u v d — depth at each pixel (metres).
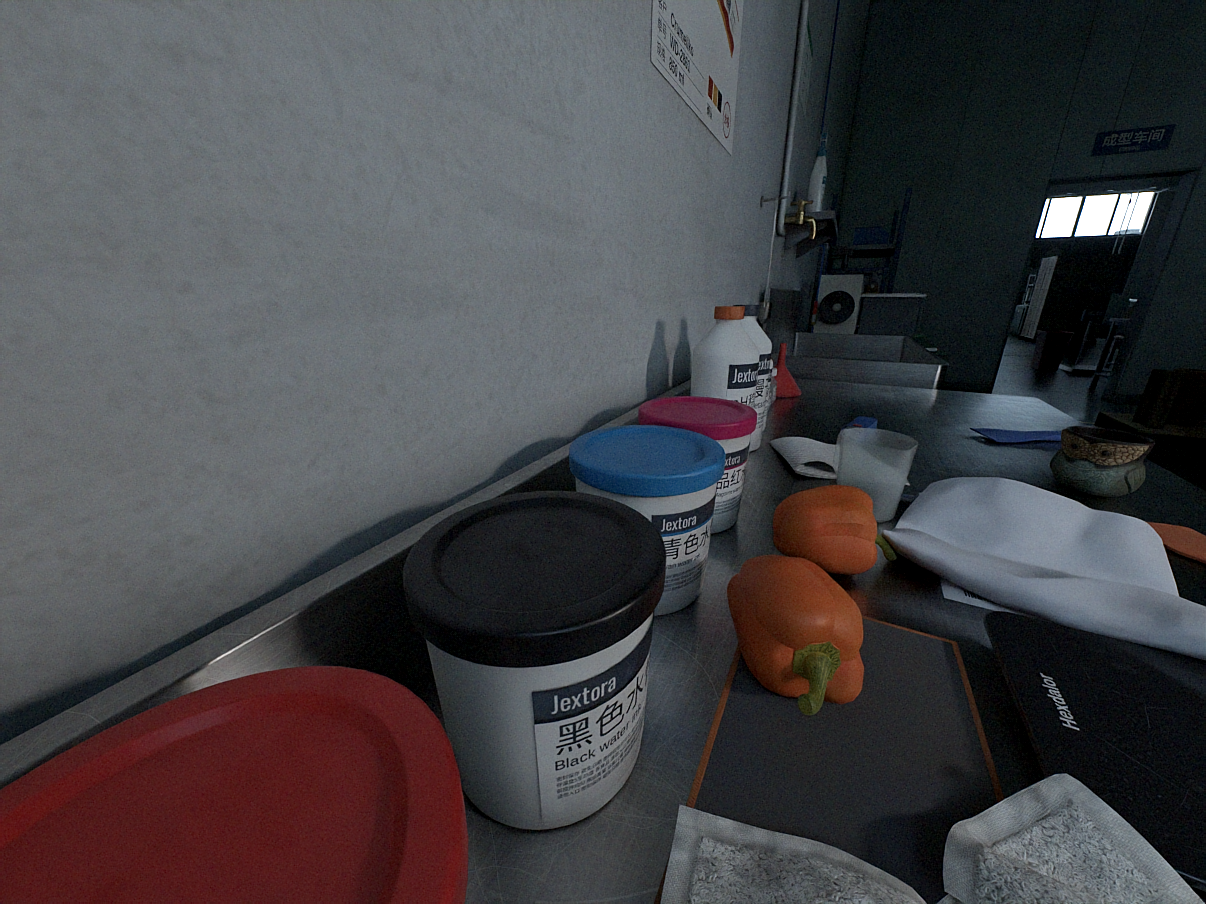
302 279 0.222
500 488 0.336
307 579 0.248
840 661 0.251
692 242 0.738
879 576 0.394
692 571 0.342
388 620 0.253
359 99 0.233
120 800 0.109
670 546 0.322
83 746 0.118
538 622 0.163
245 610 0.222
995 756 0.239
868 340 2.088
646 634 0.202
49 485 0.158
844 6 2.324
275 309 0.214
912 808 0.212
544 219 0.385
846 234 5.059
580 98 0.405
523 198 0.357
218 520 0.206
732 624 0.337
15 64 0.138
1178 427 3.184
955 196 4.531
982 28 4.105
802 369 1.359
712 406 0.496
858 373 1.291
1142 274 11.908
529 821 0.203
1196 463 2.835
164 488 0.187
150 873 0.095
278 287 0.213
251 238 0.201
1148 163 3.869
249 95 0.192
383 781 0.113
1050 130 4.089
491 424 0.364
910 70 4.418
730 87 0.791
